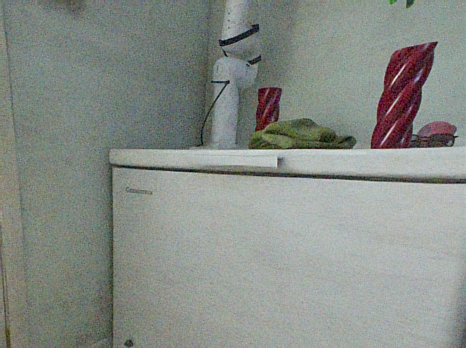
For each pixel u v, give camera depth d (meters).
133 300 1.319
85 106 1.220
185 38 1.532
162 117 1.510
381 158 0.749
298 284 0.906
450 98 1.173
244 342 1.037
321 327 0.888
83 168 1.255
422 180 0.733
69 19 1.127
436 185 0.706
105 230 1.381
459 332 0.735
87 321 1.396
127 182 1.238
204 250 1.074
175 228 1.133
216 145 1.383
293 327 0.934
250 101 1.570
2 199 1.051
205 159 0.976
